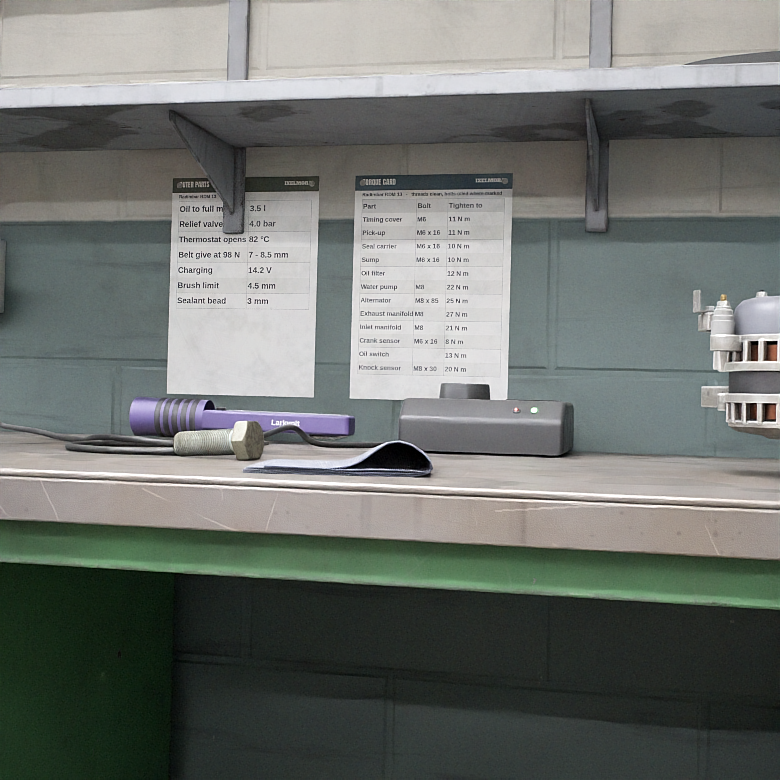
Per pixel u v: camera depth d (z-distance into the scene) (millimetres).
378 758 1609
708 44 1532
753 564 862
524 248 1578
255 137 1584
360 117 1455
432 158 1607
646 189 1545
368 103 1385
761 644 1505
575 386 1561
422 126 1495
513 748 1570
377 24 1627
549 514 850
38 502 936
